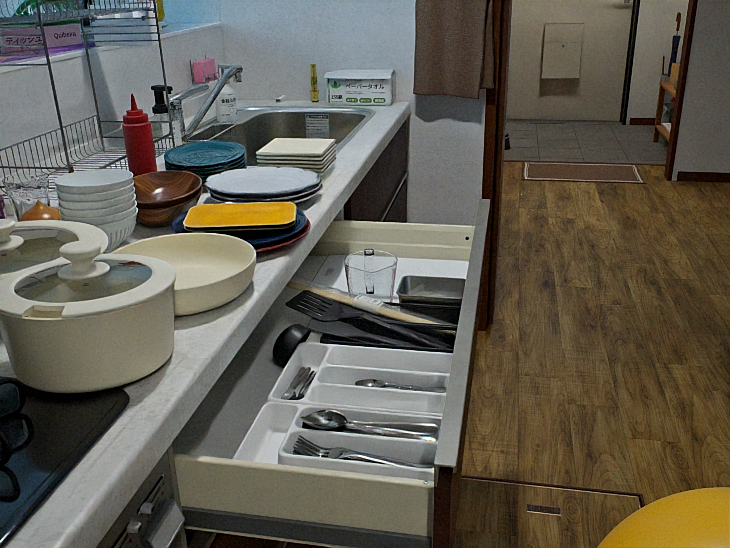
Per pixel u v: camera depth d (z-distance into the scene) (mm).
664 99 5757
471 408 2260
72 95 1664
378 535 840
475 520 1807
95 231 1079
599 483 1923
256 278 1086
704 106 4316
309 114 2385
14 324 752
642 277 3157
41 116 1558
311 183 1393
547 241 3588
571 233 3685
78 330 746
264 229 1188
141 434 727
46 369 764
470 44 2285
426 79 2345
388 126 2082
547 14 5967
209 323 954
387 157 2132
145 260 885
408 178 2560
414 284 1416
